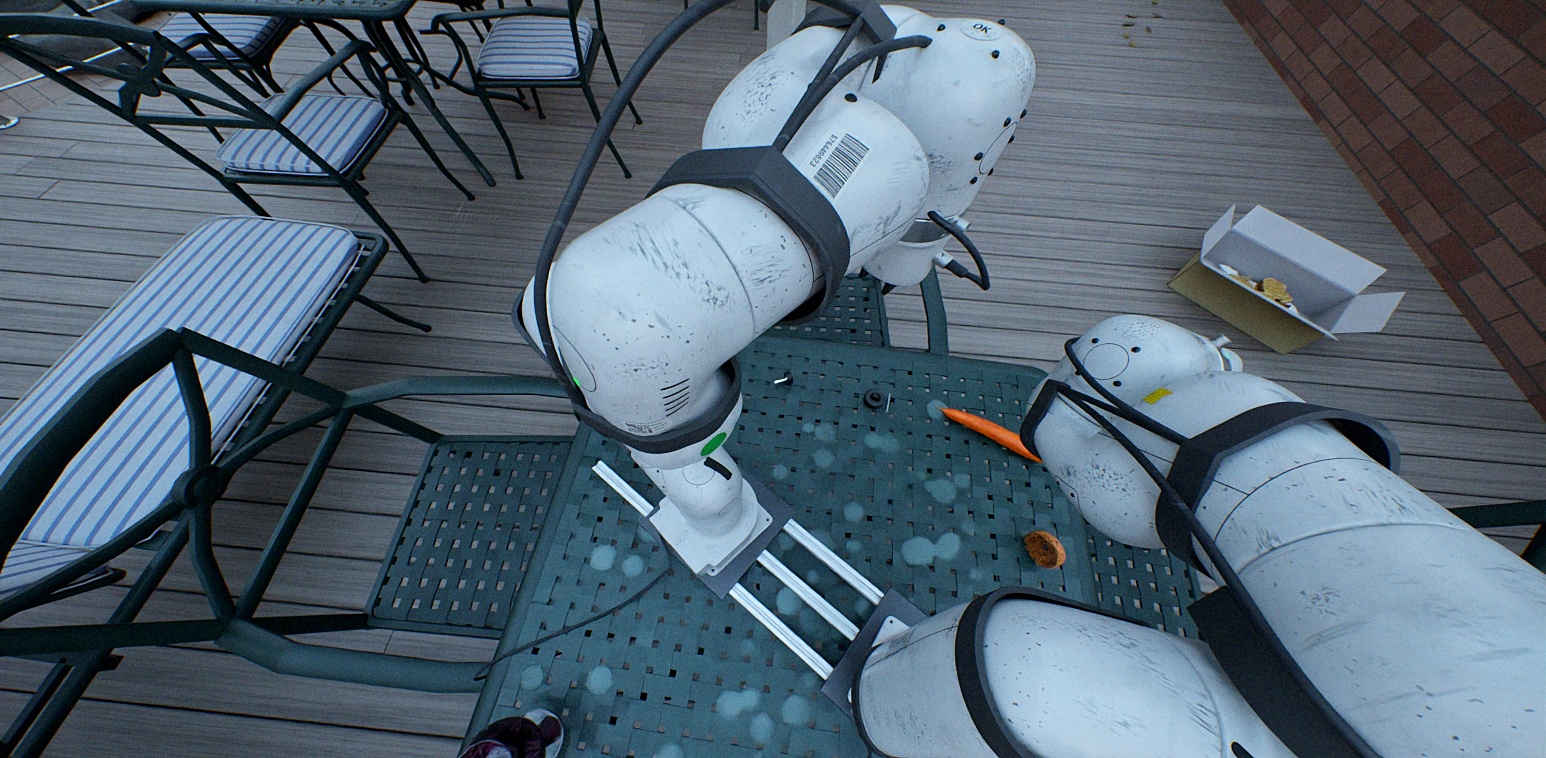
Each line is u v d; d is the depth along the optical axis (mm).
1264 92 2558
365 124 1530
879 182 187
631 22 2768
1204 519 205
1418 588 141
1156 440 241
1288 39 2615
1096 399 287
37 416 1117
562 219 153
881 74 233
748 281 168
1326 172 2244
